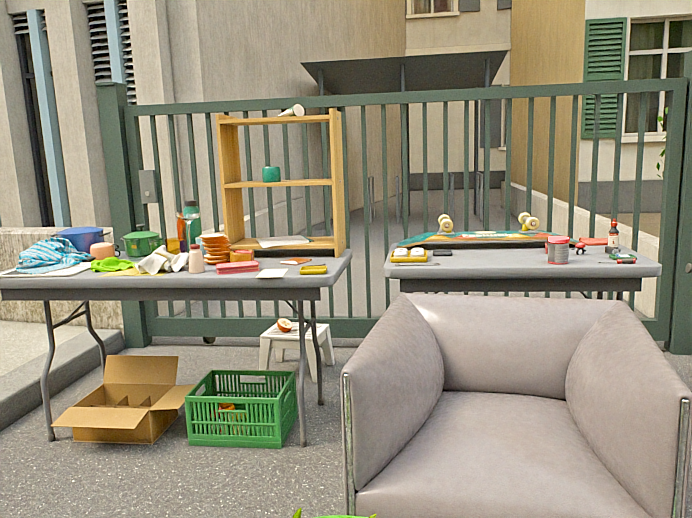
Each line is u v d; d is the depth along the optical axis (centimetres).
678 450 107.5
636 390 117.9
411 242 250.6
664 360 121.1
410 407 139.1
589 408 132.6
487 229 324.6
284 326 304.7
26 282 225.9
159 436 246.5
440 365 162.3
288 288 216.0
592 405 131.4
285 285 211.6
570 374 151.3
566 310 167.3
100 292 226.9
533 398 161.0
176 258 231.9
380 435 129.4
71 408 241.1
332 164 236.7
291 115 246.3
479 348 166.5
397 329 153.9
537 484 122.5
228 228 249.5
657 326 320.4
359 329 344.4
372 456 128.6
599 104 304.2
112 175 343.7
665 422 108.2
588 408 133.1
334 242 242.9
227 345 360.5
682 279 310.9
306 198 335.2
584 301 169.5
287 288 216.1
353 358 129.2
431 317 175.7
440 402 163.8
